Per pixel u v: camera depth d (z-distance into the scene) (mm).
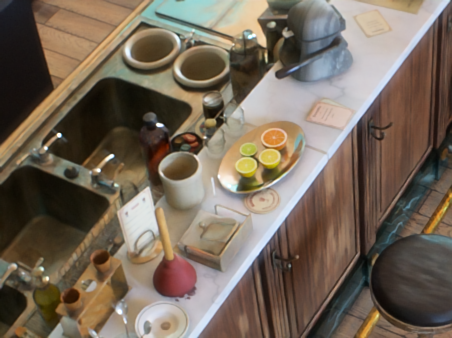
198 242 2798
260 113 3125
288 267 3178
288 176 2974
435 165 4348
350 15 3388
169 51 3794
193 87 3588
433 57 3875
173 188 2835
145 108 3694
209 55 3705
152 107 3671
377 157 3716
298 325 3632
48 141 3391
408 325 3104
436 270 3160
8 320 3293
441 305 3092
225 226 2811
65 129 3568
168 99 3597
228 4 3818
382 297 3127
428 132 4163
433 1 3428
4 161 3388
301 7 3112
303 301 3588
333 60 3188
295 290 3486
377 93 3199
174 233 2857
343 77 3213
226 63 3644
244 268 2799
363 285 4074
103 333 2665
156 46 3797
